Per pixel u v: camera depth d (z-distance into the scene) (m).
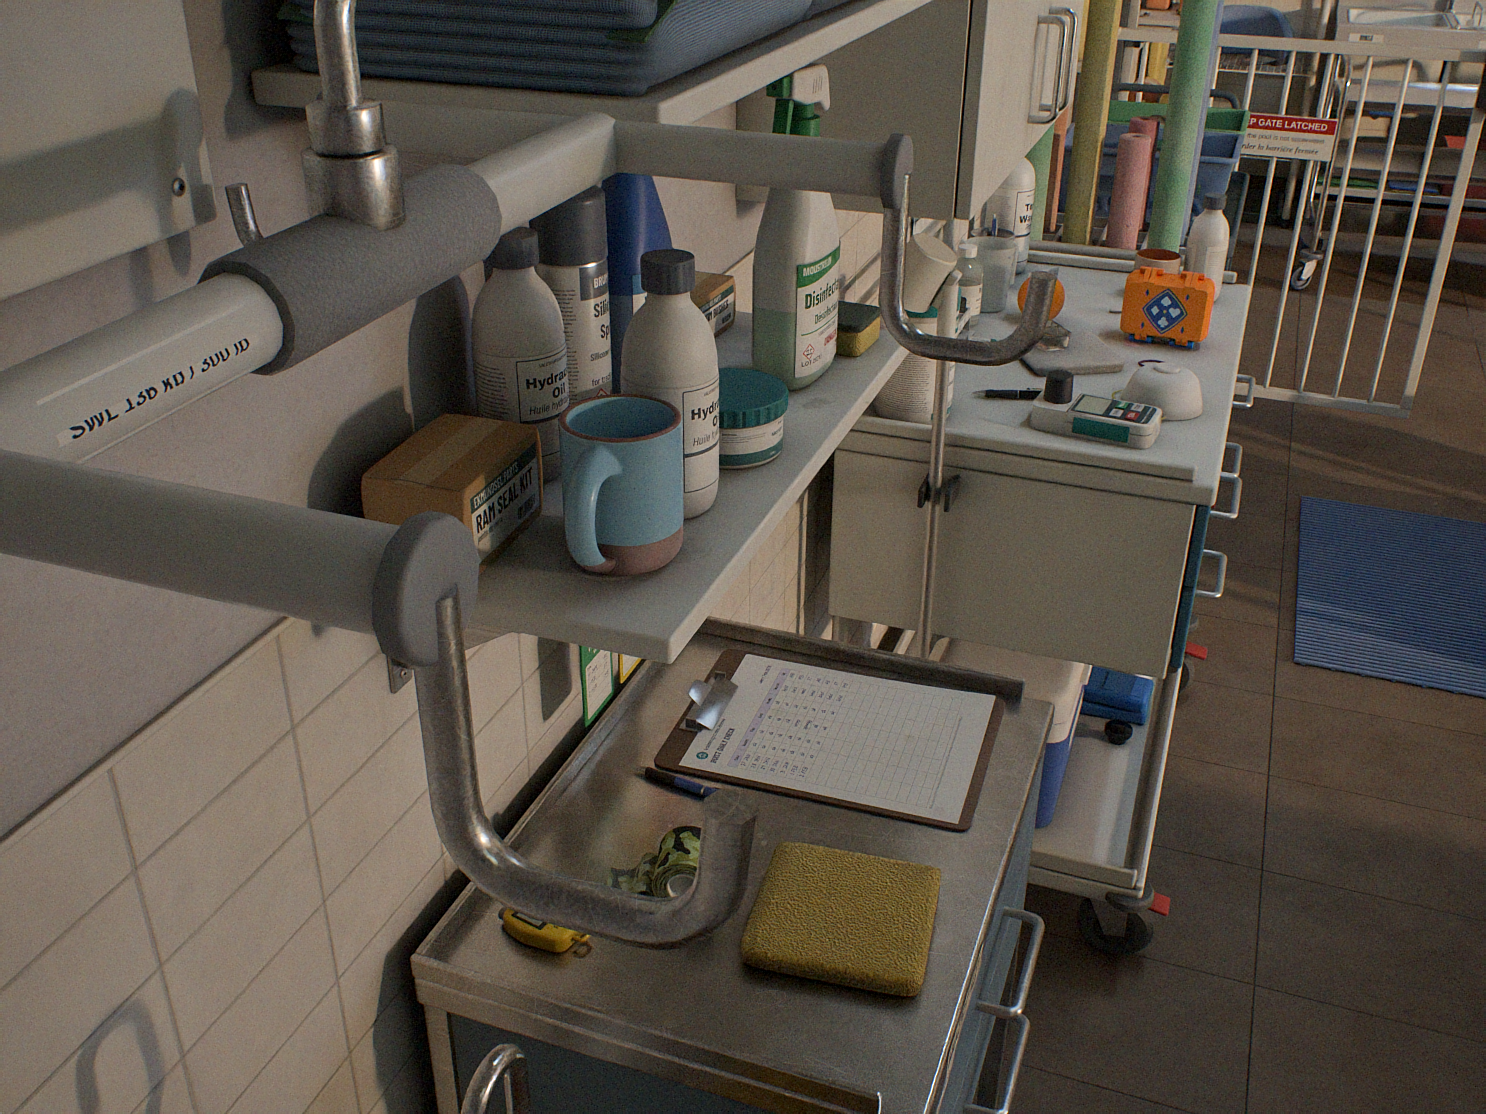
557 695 1.379
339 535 0.306
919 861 1.278
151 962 0.871
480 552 0.958
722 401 1.103
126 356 0.401
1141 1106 2.089
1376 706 3.010
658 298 0.973
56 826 0.775
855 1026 1.107
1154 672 2.043
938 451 1.956
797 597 2.165
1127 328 2.356
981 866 1.273
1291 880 2.526
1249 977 2.318
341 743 1.030
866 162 0.629
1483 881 2.527
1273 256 5.940
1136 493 1.928
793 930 1.170
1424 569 3.520
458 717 0.320
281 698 0.951
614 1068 1.119
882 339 1.386
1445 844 2.615
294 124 0.868
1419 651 3.183
